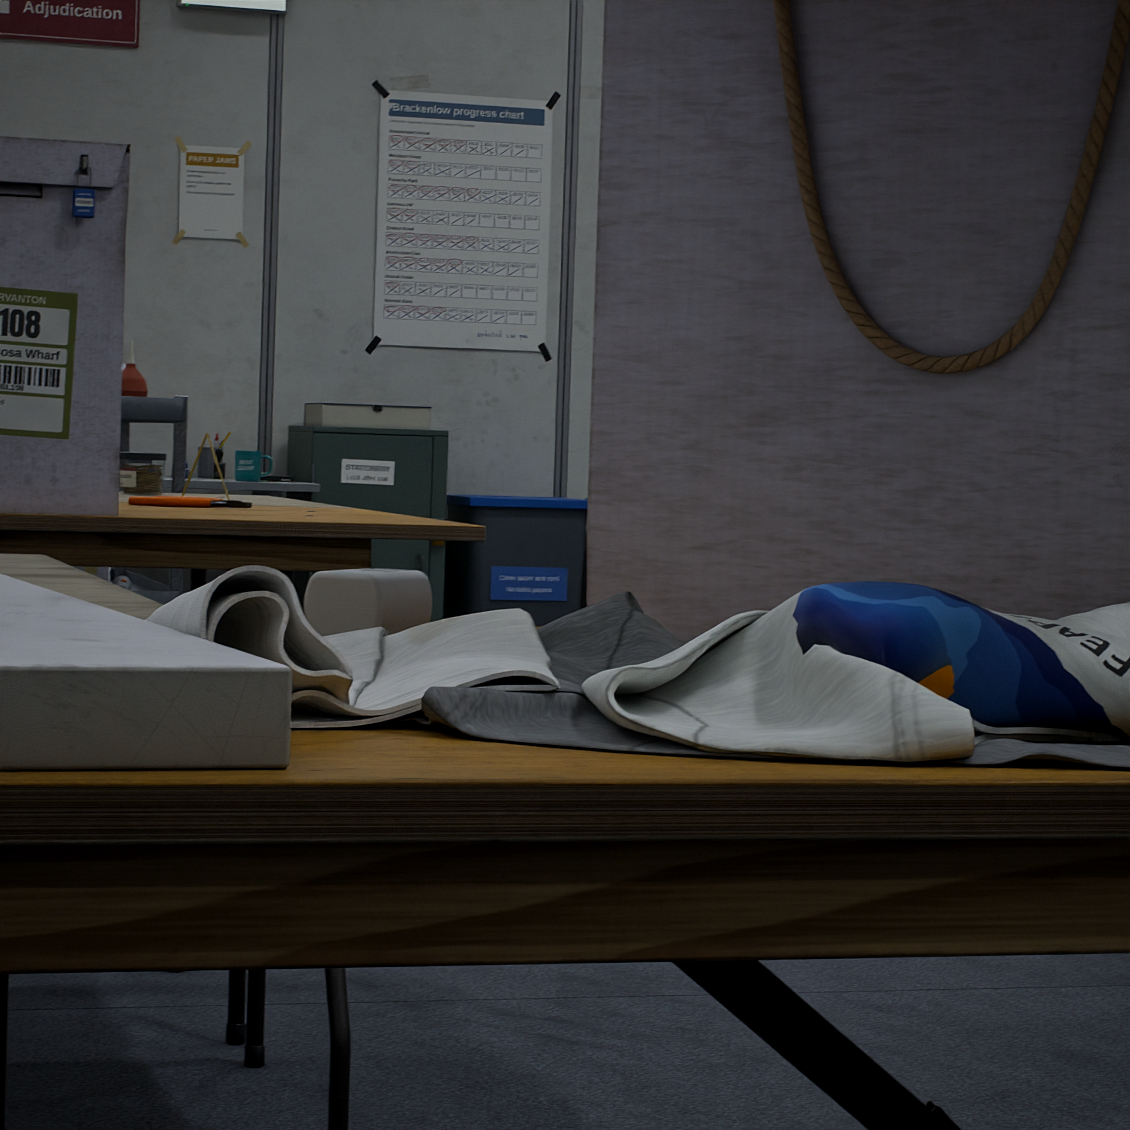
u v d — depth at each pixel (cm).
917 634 96.7
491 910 85.7
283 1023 427.9
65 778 80.0
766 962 492.9
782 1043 122.6
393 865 84.8
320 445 917.3
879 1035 433.9
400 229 966.7
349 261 963.1
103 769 82.1
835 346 129.6
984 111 126.4
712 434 132.3
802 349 130.3
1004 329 126.2
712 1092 391.5
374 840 82.2
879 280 128.6
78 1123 361.9
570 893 86.3
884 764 90.8
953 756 90.7
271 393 957.5
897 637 96.2
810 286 130.1
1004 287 126.1
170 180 945.2
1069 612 125.3
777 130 130.6
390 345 968.4
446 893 85.3
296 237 957.7
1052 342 125.3
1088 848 91.1
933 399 127.7
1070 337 124.9
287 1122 366.2
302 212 957.9
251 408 956.3
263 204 954.1
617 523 134.5
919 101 127.6
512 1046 417.1
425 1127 366.0
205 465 939.7
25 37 929.1
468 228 973.1
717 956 87.8
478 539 339.6
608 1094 388.2
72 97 935.1
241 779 81.1
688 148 132.5
